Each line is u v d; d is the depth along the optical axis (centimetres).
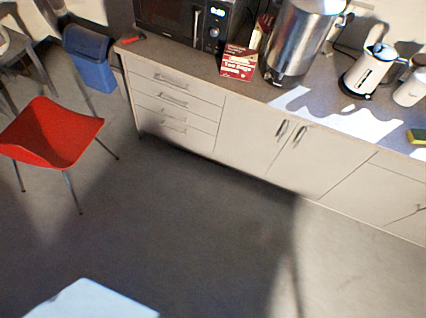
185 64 141.4
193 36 139.5
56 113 173.2
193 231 191.8
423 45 148.6
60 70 249.3
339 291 183.1
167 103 170.6
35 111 170.9
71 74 248.4
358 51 159.8
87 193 197.5
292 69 128.2
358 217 192.7
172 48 146.0
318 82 144.6
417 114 140.2
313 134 144.4
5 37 177.4
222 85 137.1
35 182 197.6
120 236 185.5
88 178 202.9
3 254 174.2
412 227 178.2
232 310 171.3
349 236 201.8
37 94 234.2
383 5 140.4
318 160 159.7
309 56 122.9
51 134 166.7
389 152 129.7
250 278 181.1
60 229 184.0
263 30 139.9
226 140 178.2
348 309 178.6
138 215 193.4
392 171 145.1
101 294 168.4
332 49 158.5
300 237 197.7
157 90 164.2
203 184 209.7
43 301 164.3
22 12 226.9
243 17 154.3
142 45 144.7
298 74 131.5
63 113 174.0
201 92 150.8
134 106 187.9
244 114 151.8
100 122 171.1
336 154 150.1
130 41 142.9
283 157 169.8
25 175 199.4
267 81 139.6
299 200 211.5
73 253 177.8
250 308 172.8
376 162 143.7
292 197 212.1
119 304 166.8
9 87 234.6
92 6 209.4
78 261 175.8
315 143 149.3
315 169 167.6
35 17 237.6
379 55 124.6
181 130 189.1
